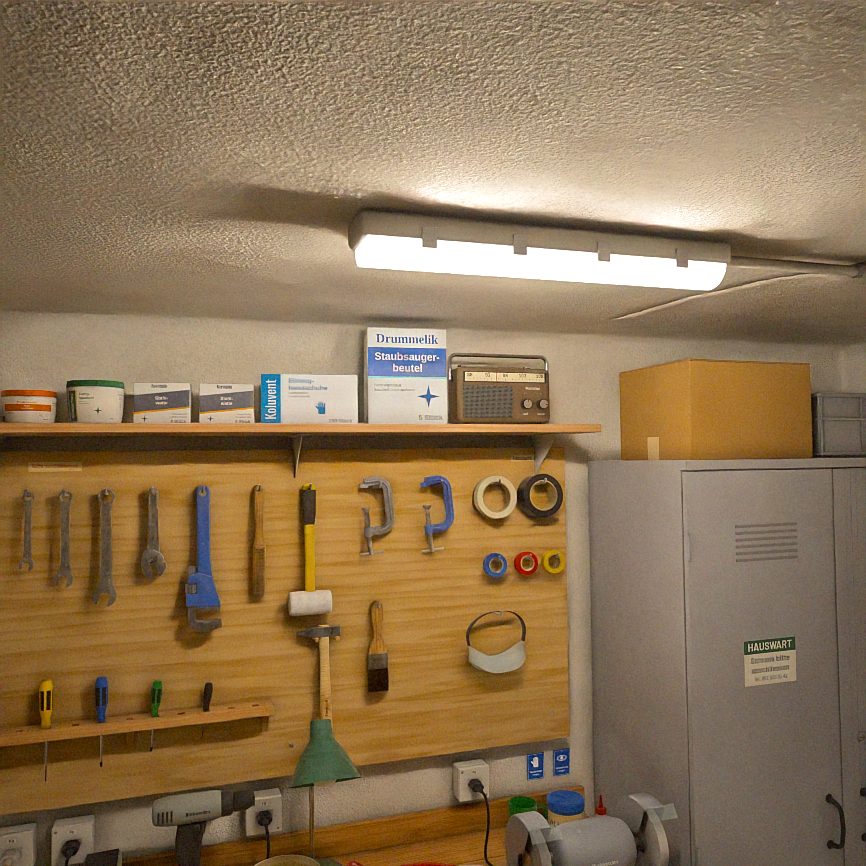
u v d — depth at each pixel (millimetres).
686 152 894
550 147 875
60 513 1750
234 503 1870
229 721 1847
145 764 1785
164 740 1800
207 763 1828
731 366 1899
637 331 2156
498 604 2074
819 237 1245
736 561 1814
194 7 601
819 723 1871
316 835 1914
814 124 821
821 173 963
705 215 1125
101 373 1825
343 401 1825
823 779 1868
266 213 1096
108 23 618
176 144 855
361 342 2024
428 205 1074
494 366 2139
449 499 1989
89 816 1765
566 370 2212
